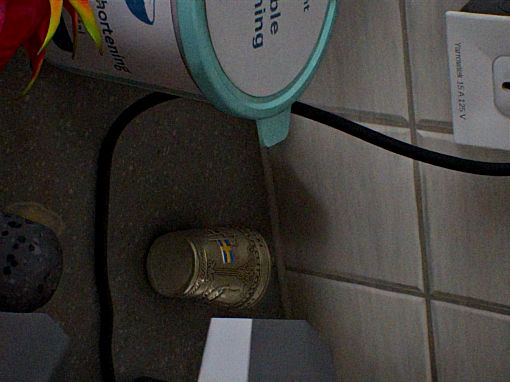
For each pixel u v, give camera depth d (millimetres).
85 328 748
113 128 728
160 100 718
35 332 105
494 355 860
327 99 832
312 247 892
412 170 826
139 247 779
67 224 722
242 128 850
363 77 812
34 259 537
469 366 874
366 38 799
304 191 874
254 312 895
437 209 830
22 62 675
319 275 900
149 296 794
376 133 665
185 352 834
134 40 630
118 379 780
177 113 790
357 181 849
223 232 791
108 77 674
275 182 882
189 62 615
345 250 880
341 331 913
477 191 810
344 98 826
